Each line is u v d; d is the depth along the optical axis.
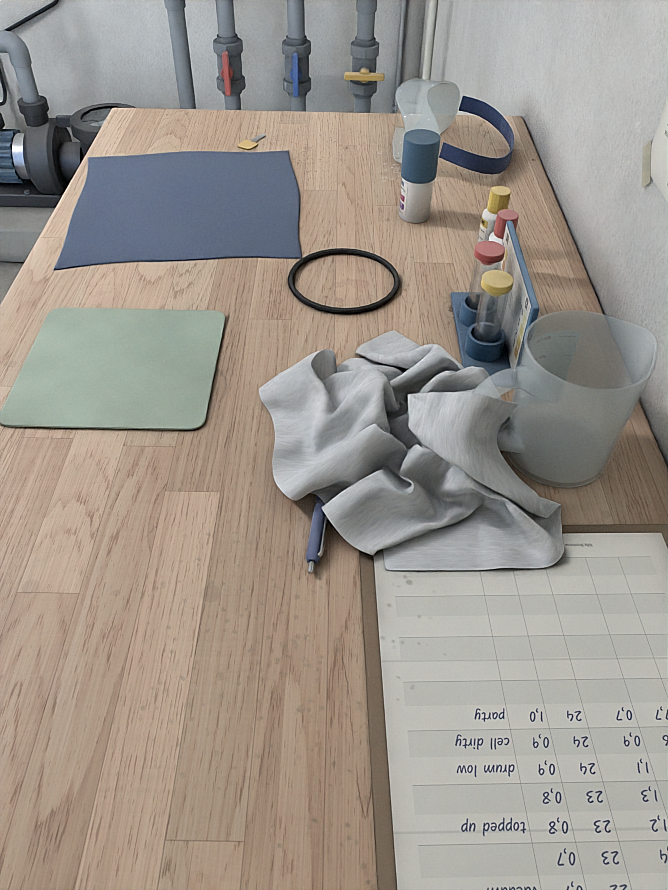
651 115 0.629
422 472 0.536
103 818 0.392
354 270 0.769
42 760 0.413
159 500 0.547
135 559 0.509
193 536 0.524
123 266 0.767
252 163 0.937
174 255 0.781
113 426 0.596
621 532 0.529
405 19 2.386
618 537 0.524
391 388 0.568
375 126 1.026
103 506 0.542
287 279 0.755
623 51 0.694
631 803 0.398
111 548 0.515
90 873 0.374
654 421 0.611
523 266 0.624
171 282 0.748
